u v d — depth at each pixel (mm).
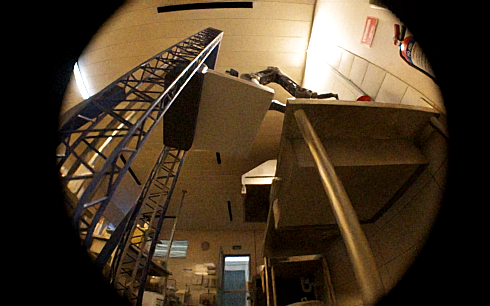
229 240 5696
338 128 636
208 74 724
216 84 755
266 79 1140
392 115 600
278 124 3059
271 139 3284
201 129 914
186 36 2085
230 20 1992
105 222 4279
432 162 655
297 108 576
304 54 2291
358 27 1146
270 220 1117
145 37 2043
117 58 2178
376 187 674
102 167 201
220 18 1975
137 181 3923
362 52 1142
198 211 5024
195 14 1921
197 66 687
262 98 808
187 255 5264
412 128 643
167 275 2387
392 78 883
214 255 5312
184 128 841
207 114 855
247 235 5841
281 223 849
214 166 3739
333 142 646
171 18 1926
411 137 676
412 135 668
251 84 772
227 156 3549
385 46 911
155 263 1983
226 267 5168
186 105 759
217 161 3555
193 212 5060
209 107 830
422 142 663
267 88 804
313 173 594
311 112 588
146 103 2688
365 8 1019
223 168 3792
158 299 1918
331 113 592
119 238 563
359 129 642
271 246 1460
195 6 1813
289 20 2007
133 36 2014
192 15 1926
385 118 609
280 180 714
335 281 1482
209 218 5333
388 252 891
